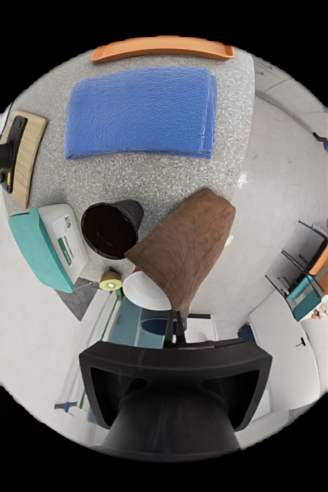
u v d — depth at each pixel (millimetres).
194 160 146
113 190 176
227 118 105
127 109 94
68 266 190
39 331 334
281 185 825
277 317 1443
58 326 470
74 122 91
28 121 69
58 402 234
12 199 173
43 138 111
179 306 126
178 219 169
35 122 78
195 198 169
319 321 850
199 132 109
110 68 53
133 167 156
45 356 323
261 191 896
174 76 64
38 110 68
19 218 110
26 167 126
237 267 1418
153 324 207
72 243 200
